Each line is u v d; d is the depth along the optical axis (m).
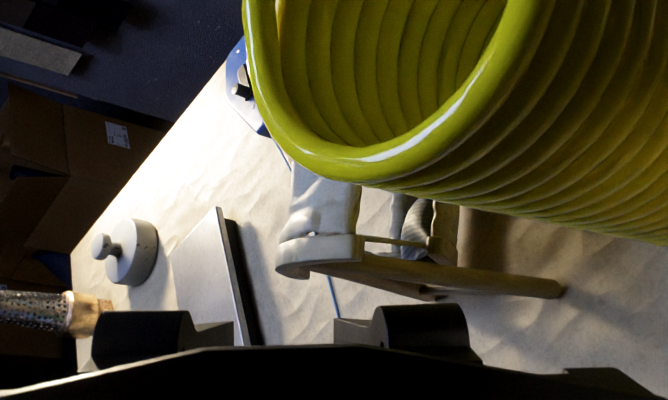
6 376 3.069
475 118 0.170
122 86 2.329
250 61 0.226
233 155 0.775
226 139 0.792
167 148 0.888
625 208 0.236
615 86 0.190
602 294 0.438
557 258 0.466
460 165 0.185
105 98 2.350
